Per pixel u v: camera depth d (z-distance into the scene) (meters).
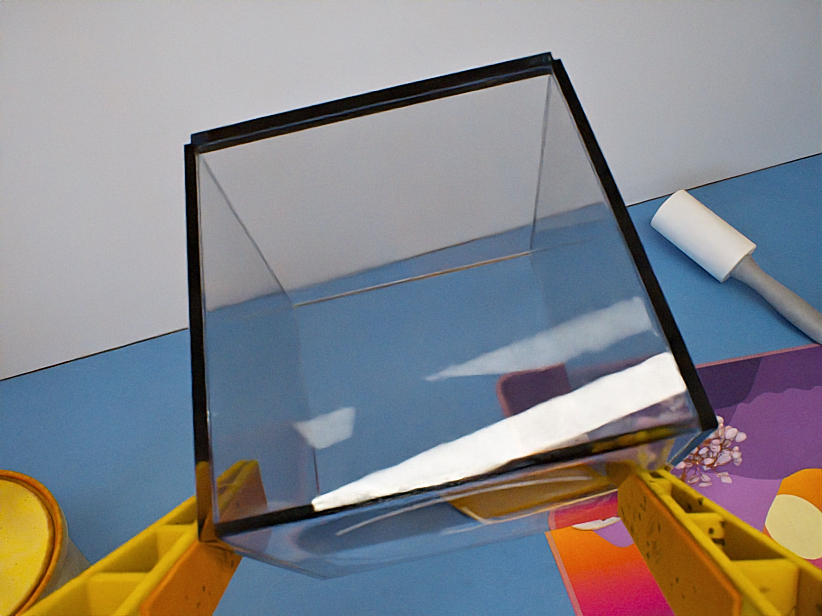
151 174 0.493
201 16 0.427
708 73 0.677
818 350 0.637
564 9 0.544
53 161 0.453
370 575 0.470
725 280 0.702
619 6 0.566
